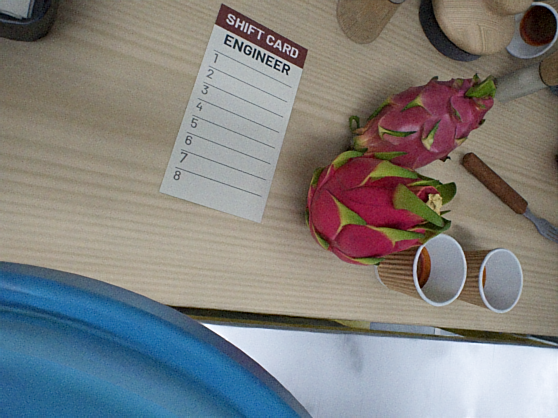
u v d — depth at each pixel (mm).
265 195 309
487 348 550
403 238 227
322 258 331
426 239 250
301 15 334
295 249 320
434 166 396
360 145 327
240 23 307
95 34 261
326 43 344
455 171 410
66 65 252
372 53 367
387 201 229
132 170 267
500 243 436
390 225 237
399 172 221
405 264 308
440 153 314
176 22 286
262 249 307
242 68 306
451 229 402
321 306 328
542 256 470
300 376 416
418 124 299
